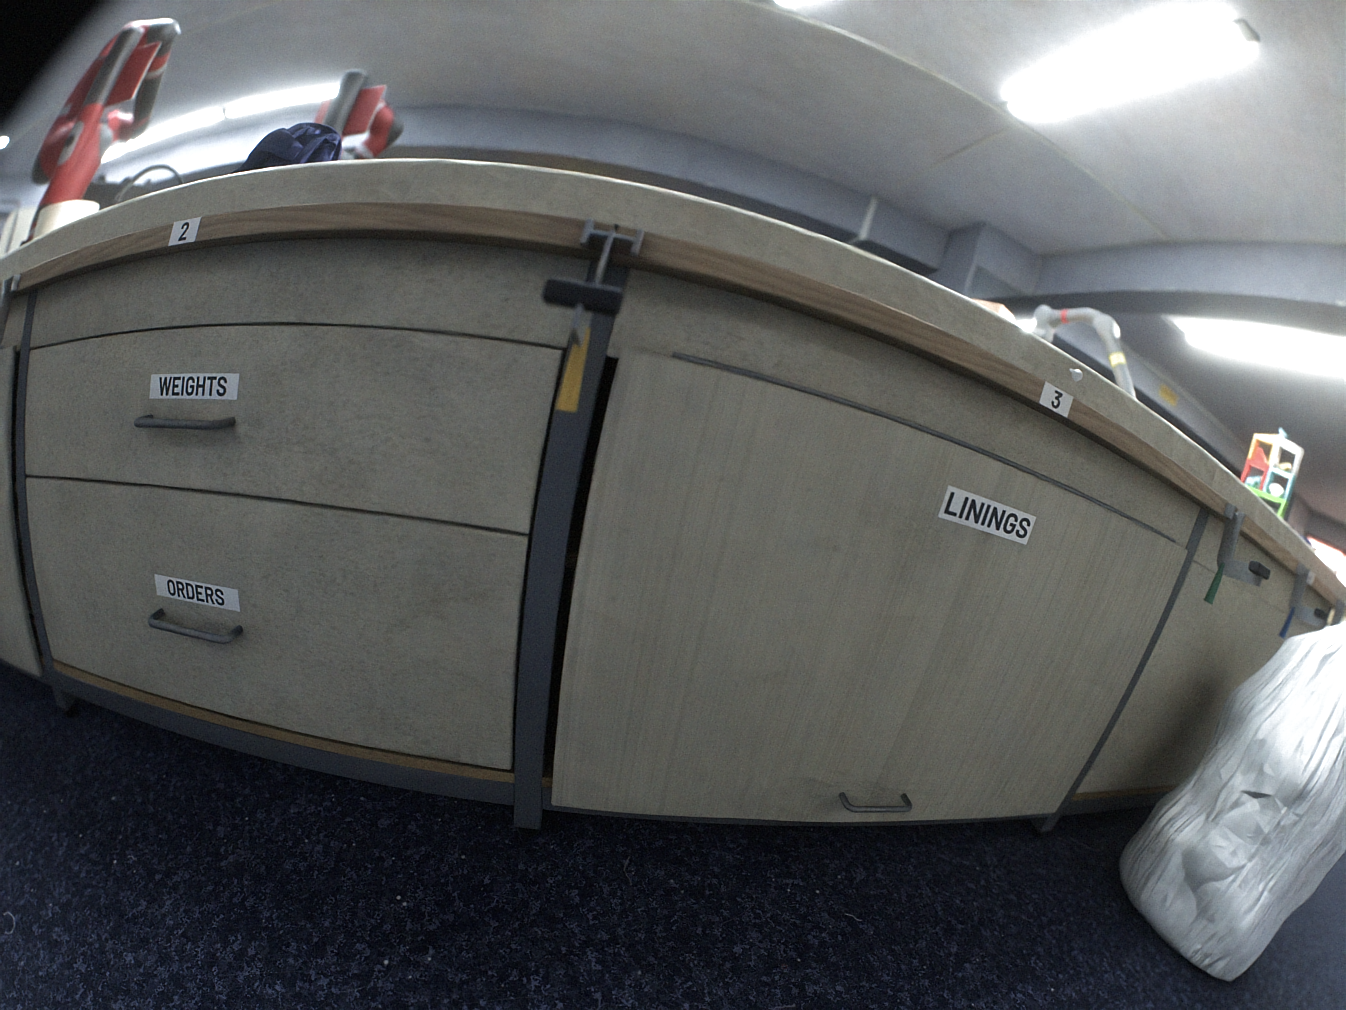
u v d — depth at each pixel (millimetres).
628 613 602
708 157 2641
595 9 1226
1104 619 793
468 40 1334
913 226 3108
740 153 2667
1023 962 730
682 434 532
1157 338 3382
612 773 690
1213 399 3989
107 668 418
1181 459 684
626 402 505
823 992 629
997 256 2911
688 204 420
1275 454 880
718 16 1288
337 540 491
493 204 372
